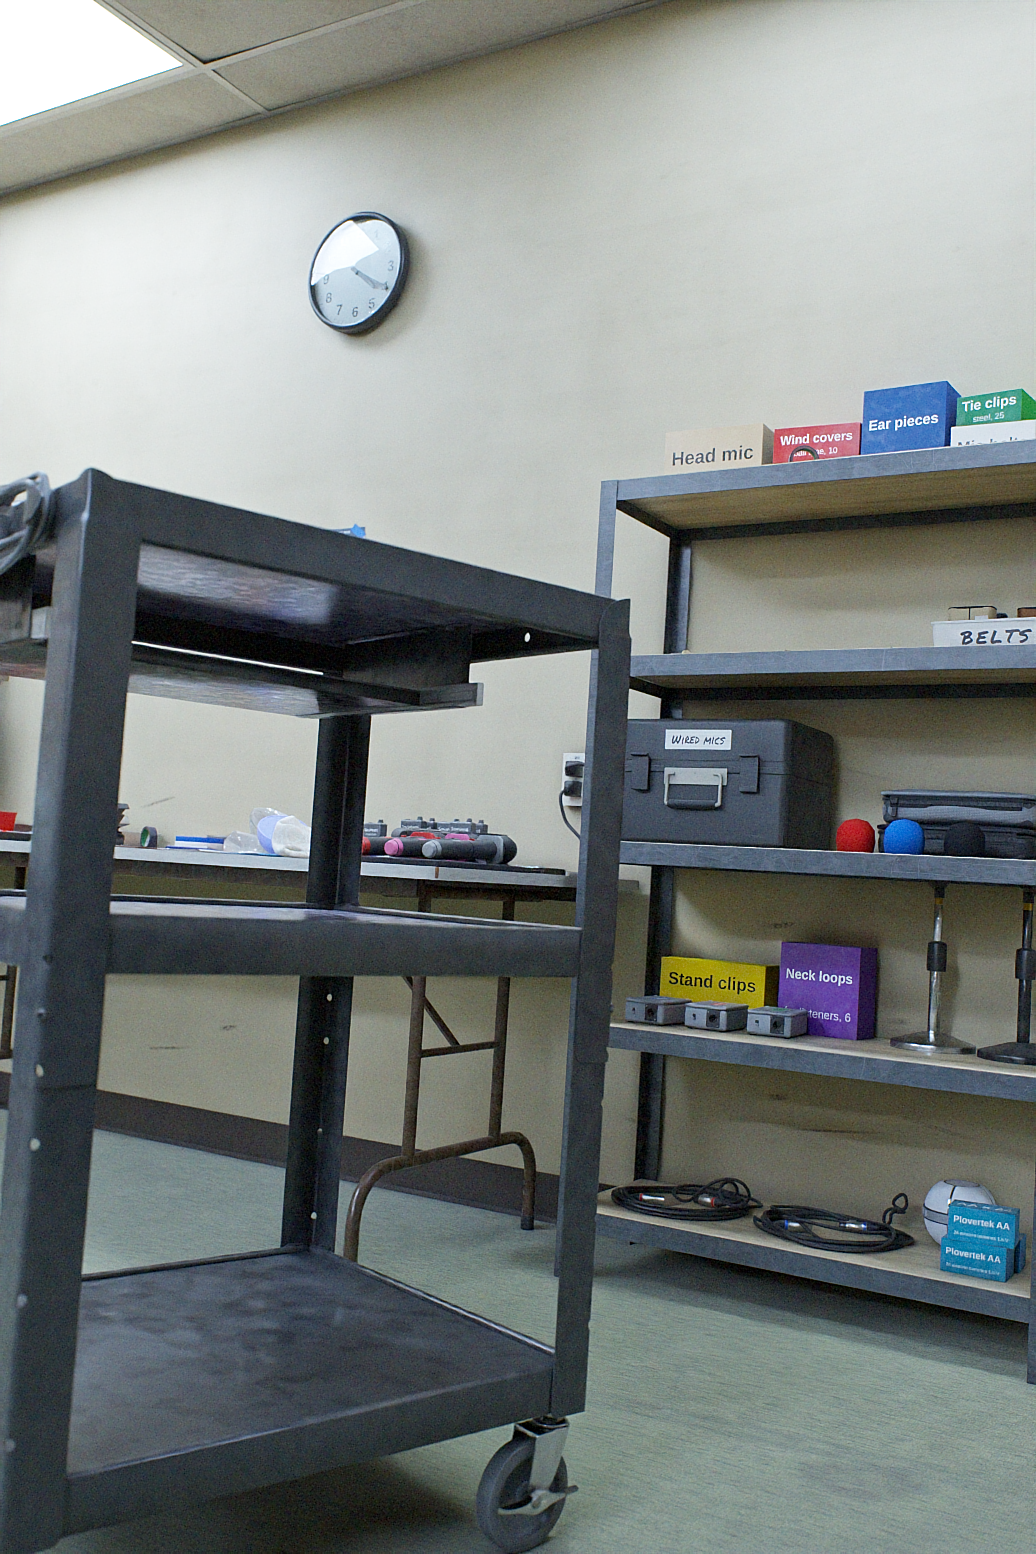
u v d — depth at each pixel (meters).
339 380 3.613
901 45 2.922
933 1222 2.527
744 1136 2.879
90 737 1.237
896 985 2.750
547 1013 3.137
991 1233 2.339
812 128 3.007
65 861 1.220
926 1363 2.295
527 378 3.320
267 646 2.003
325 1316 1.724
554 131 3.346
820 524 2.900
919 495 2.690
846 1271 2.392
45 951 1.211
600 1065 1.625
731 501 2.815
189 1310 1.713
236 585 1.659
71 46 3.548
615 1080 3.037
